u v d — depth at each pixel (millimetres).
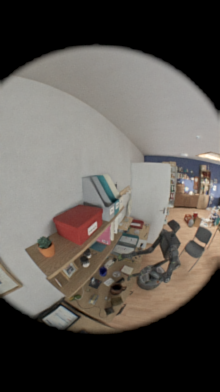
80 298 529
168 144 1873
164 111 614
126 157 1742
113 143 1207
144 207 2101
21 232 358
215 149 842
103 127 963
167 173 1688
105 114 906
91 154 824
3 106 166
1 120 196
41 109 364
